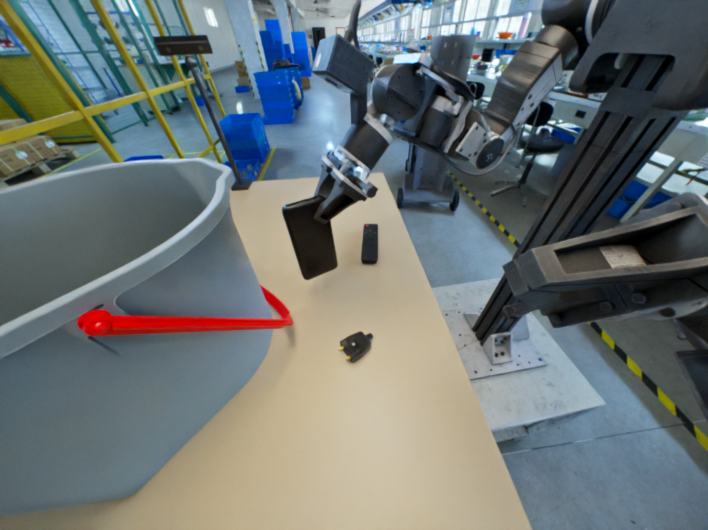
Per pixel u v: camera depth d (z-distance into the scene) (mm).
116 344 191
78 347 171
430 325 427
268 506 266
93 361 183
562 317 156
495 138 393
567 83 2316
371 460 292
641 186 2084
